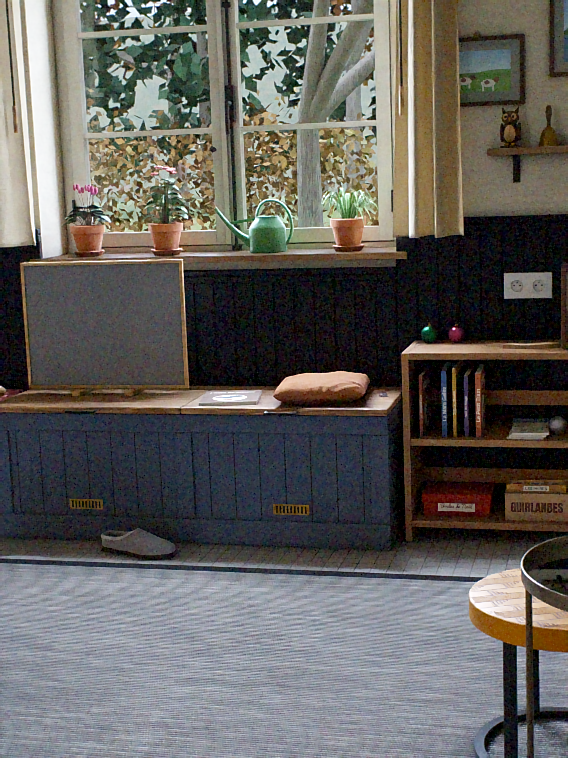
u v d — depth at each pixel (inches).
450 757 104.84
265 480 164.89
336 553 161.67
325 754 106.16
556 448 171.59
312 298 176.13
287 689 119.60
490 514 166.16
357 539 162.76
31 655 130.60
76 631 136.94
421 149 164.13
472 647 128.25
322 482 163.11
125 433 168.44
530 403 170.47
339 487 162.68
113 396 175.27
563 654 125.64
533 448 172.32
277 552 163.02
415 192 162.22
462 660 125.01
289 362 178.42
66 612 143.01
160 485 168.47
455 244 170.30
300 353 177.83
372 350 175.34
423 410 164.85
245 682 121.60
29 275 177.21
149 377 176.11
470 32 166.25
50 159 188.01
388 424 159.88
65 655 130.23
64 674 125.29
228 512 166.83
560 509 161.92
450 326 172.26
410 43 160.35
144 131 187.92
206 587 149.70
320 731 110.49
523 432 160.99
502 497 174.06
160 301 173.99
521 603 101.10
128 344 175.94
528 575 93.67
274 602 143.64
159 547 161.80
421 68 163.48
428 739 108.23
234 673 123.87
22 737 111.64
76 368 178.06
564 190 166.70
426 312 172.71
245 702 117.06
